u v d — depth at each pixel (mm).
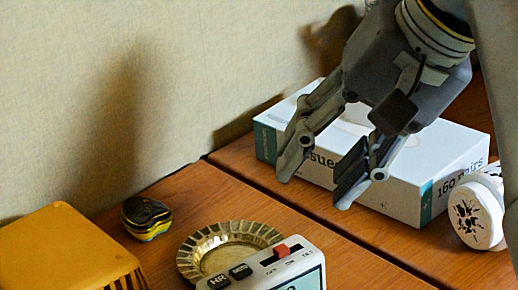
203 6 1010
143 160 1053
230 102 1099
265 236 934
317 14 1126
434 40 669
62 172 989
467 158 939
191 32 1016
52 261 831
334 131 995
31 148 951
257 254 818
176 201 1025
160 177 1081
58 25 907
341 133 990
